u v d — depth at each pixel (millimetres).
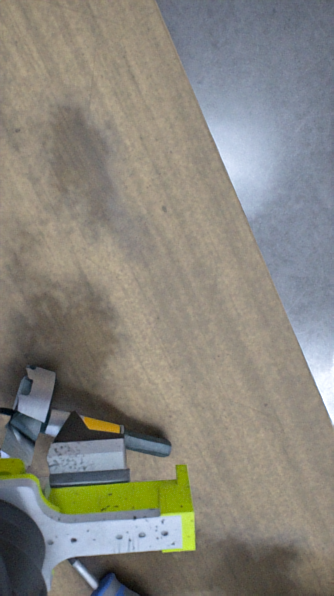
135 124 275
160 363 310
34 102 274
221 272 294
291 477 327
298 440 320
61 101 274
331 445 320
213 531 339
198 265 294
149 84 270
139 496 204
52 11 263
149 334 306
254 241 289
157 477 331
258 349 305
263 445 322
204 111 1072
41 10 263
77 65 269
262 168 1097
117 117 275
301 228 1126
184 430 321
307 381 310
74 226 291
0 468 192
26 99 274
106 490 208
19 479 187
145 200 285
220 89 1060
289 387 311
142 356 309
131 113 274
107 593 328
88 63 268
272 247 1139
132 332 306
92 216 289
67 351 311
